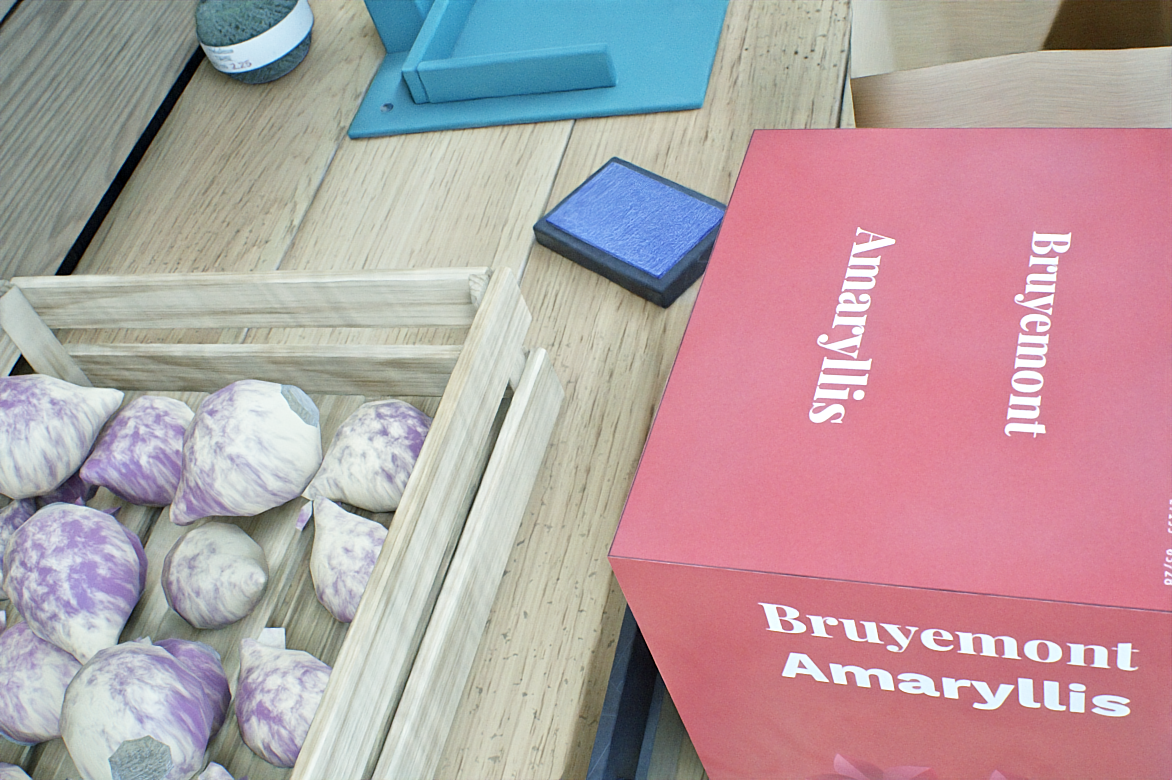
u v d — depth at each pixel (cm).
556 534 56.4
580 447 59.1
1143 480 28.6
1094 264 32.8
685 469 32.2
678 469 32.3
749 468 31.7
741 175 38.5
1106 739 31.0
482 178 73.4
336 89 83.3
